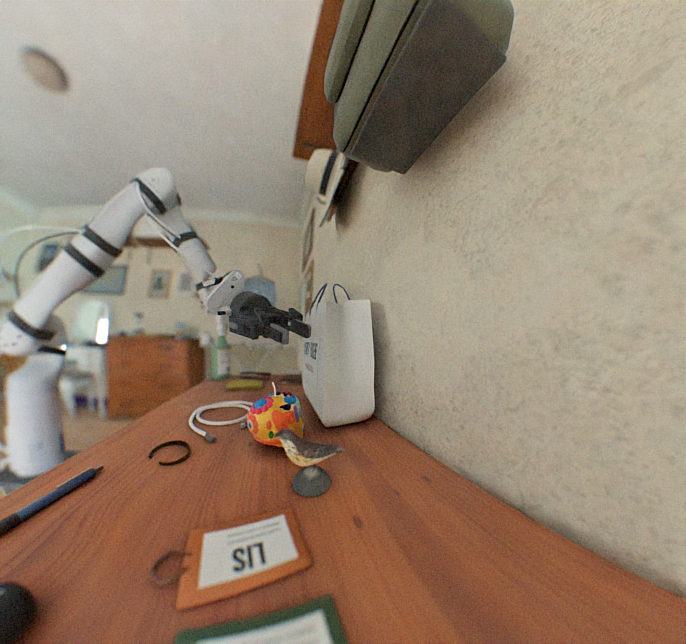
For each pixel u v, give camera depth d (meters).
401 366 0.335
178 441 0.200
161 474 0.136
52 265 0.155
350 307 0.372
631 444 0.057
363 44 0.112
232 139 1.226
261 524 0.109
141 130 0.855
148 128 0.867
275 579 0.067
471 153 0.187
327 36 0.360
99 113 0.572
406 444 0.256
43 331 0.147
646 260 0.059
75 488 0.070
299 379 0.653
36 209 0.929
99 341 1.277
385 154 0.216
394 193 0.368
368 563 0.084
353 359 0.358
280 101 0.984
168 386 1.422
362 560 0.087
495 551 0.076
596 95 0.058
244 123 1.106
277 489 0.158
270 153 1.457
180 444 0.200
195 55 0.538
